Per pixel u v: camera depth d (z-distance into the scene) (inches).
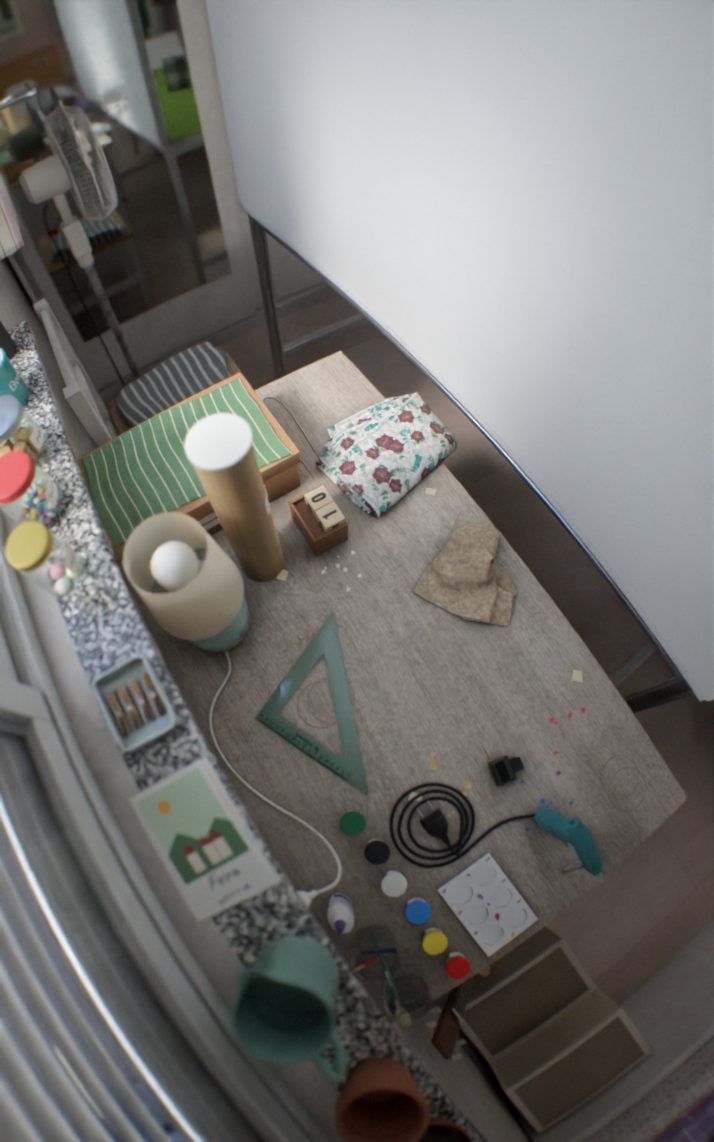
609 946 44.63
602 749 28.34
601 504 27.33
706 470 19.11
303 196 36.24
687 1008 32.89
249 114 34.15
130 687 20.95
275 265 74.59
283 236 44.41
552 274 21.12
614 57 10.98
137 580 25.27
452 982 23.25
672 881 46.92
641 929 44.95
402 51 18.25
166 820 18.64
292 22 22.11
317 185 33.52
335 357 41.48
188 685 31.26
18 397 27.10
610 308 19.32
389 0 16.09
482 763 28.62
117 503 31.63
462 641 31.68
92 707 20.76
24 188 35.80
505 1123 26.73
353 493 35.75
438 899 25.50
